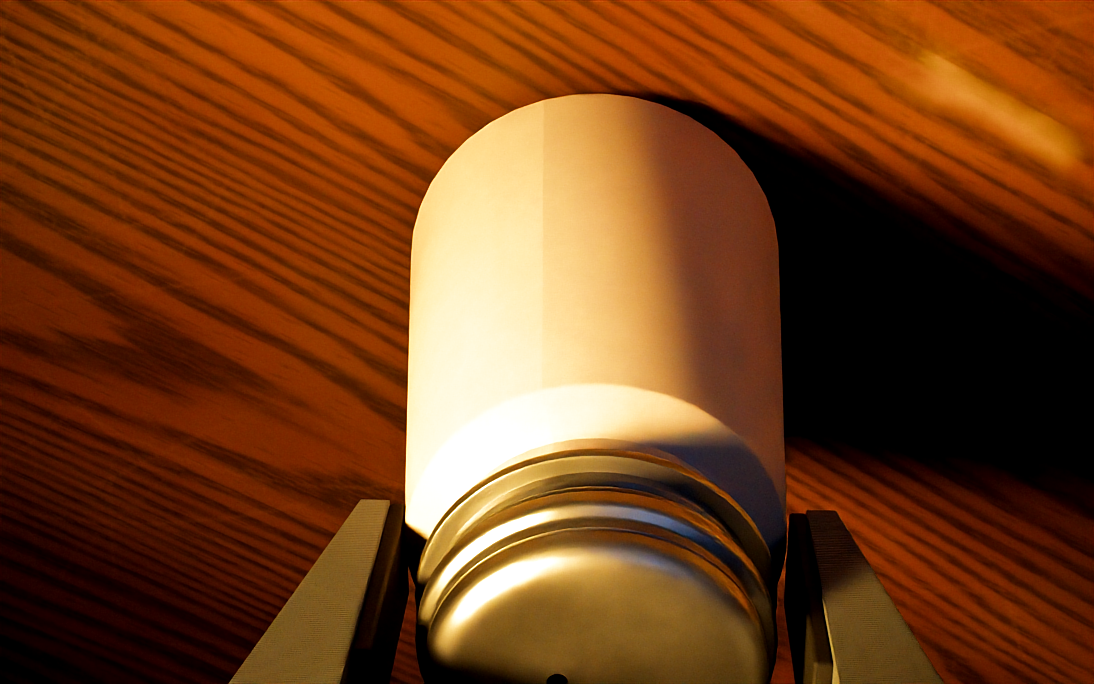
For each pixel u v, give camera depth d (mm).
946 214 277
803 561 200
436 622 185
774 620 190
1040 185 274
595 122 254
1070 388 292
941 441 298
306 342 291
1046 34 262
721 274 229
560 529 181
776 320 243
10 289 288
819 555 200
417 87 269
